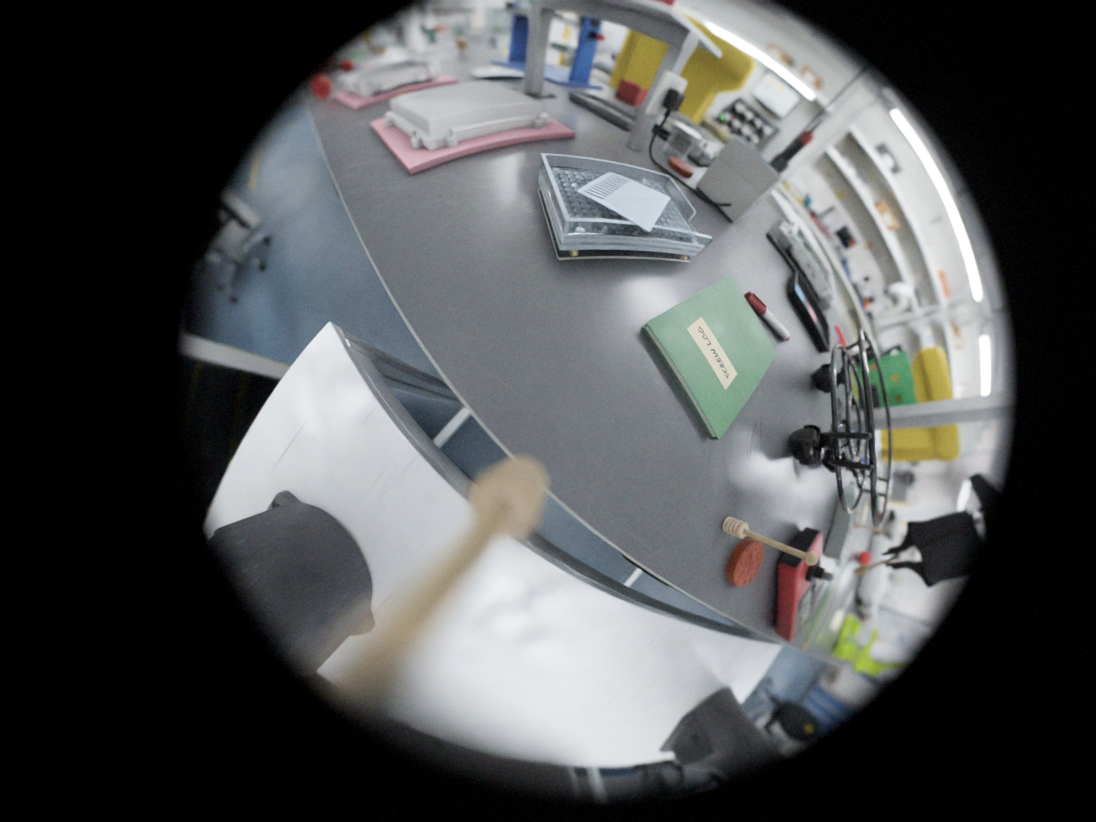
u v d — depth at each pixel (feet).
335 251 2.362
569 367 0.592
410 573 0.403
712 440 0.696
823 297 1.355
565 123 0.912
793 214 2.281
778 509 0.765
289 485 0.300
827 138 2.294
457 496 0.516
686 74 1.471
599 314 0.653
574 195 0.596
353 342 0.569
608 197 0.580
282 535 0.181
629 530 0.549
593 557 2.961
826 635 0.865
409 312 0.478
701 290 0.835
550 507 2.961
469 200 0.596
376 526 0.404
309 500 0.325
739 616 0.595
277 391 0.331
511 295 0.580
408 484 0.474
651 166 1.020
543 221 0.668
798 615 0.552
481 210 0.603
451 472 0.603
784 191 3.393
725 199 1.045
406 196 0.518
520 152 0.726
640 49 1.280
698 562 0.591
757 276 1.069
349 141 0.428
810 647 0.749
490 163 0.661
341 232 2.429
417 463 0.497
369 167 0.469
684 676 0.539
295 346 1.908
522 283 0.598
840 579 1.015
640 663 0.519
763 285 1.070
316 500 0.337
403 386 0.971
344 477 0.398
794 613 0.548
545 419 0.546
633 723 0.394
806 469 0.898
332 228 2.342
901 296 2.714
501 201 0.635
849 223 3.436
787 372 0.963
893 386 1.117
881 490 1.940
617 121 1.087
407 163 0.499
